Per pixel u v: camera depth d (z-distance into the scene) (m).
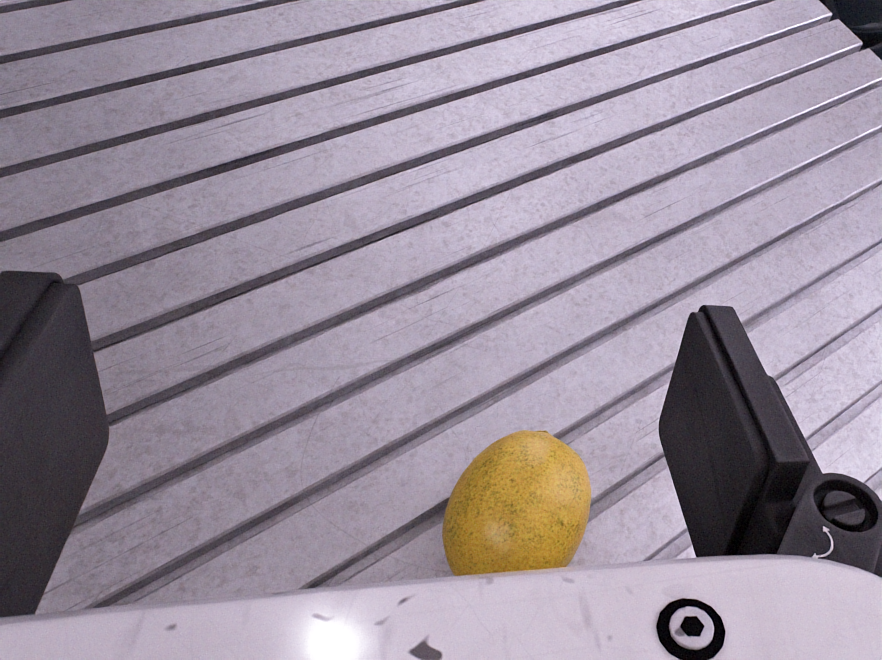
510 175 0.608
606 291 0.576
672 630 0.068
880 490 0.551
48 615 0.057
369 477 0.461
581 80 0.685
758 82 0.751
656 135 0.675
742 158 0.689
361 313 0.527
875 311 0.645
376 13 0.660
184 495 0.429
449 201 0.580
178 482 0.432
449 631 0.063
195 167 0.537
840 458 0.556
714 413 0.125
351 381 0.489
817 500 0.110
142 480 0.427
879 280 0.658
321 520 0.442
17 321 0.093
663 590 0.072
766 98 0.741
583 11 0.739
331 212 0.547
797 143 0.720
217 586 0.411
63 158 0.522
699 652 0.067
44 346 0.095
